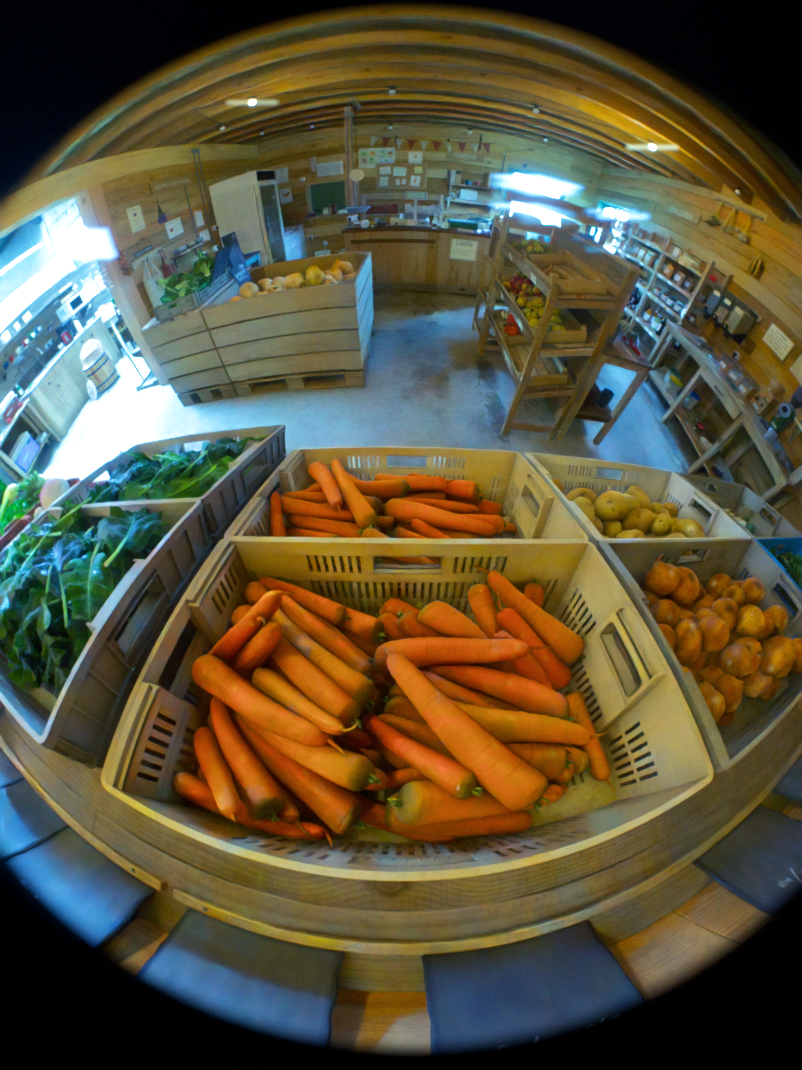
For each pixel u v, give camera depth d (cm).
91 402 232.8
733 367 140.3
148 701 20.3
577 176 208.6
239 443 64.2
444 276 295.7
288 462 67.4
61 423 193.6
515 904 14.4
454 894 16.6
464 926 12.5
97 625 18.5
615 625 33.0
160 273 146.7
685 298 182.0
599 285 97.4
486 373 232.1
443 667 35.4
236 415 203.6
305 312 155.2
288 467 66.8
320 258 181.4
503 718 25.5
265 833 18.1
